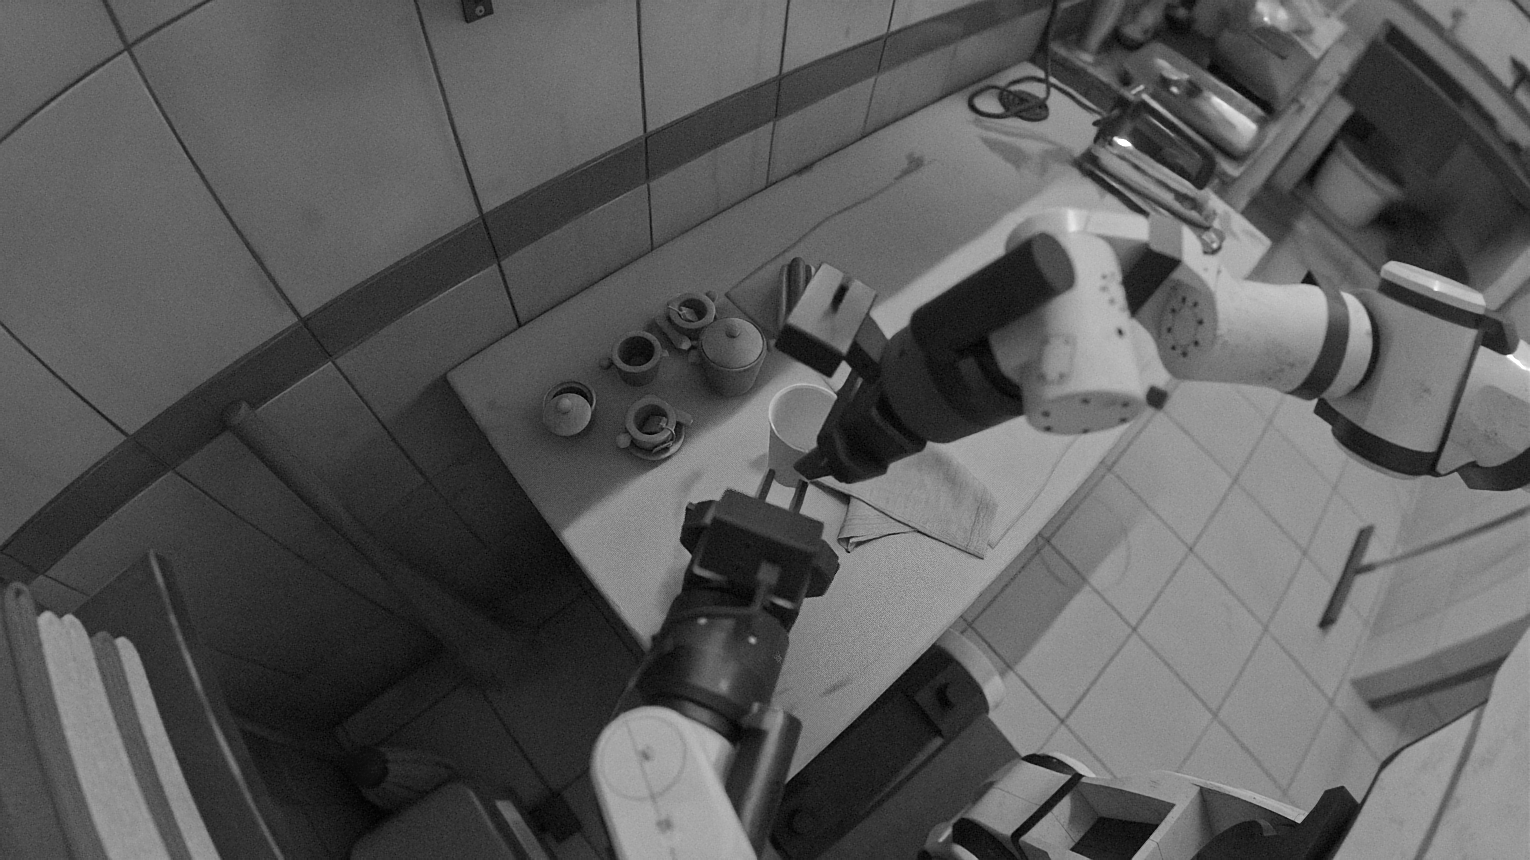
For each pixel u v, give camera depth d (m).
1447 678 1.087
